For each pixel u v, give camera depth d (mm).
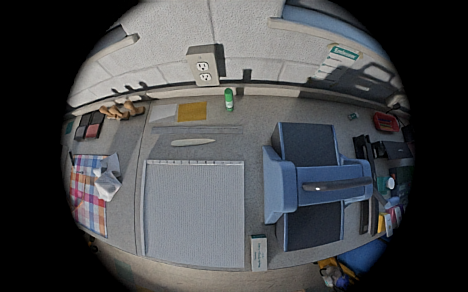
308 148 297
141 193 330
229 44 270
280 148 298
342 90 400
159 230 308
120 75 316
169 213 322
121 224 311
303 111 410
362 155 361
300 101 420
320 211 259
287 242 239
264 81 402
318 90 387
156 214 320
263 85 387
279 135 305
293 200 198
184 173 350
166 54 280
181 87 385
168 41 243
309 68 329
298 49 271
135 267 924
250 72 365
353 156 371
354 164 236
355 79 330
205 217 322
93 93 355
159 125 395
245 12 190
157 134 387
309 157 291
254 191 346
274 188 241
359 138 357
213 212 326
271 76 378
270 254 302
